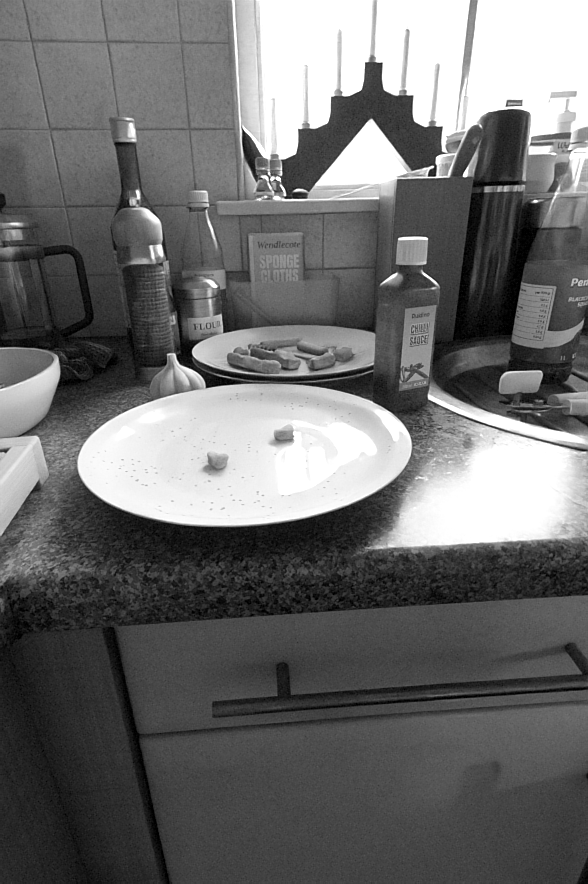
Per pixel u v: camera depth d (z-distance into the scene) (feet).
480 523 1.023
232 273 2.649
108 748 1.228
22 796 1.111
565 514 1.048
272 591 0.932
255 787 1.337
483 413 1.553
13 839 1.070
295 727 1.281
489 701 1.271
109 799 1.311
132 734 1.261
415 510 1.072
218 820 1.385
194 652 1.116
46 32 2.182
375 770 1.344
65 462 1.321
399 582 0.945
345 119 2.805
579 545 0.960
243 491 1.112
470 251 2.378
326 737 1.288
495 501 1.100
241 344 2.237
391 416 1.371
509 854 1.565
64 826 1.319
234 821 1.393
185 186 2.463
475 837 1.513
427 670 1.195
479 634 1.157
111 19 2.179
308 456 1.268
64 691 1.136
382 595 0.956
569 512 1.055
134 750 1.273
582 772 1.411
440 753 1.333
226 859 1.467
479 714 1.308
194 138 2.381
